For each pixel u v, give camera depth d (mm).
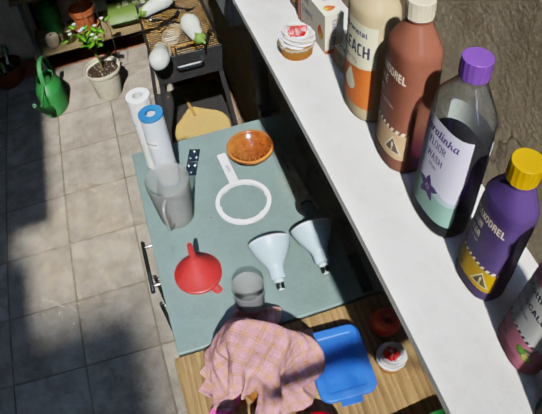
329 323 1233
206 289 1299
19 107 3042
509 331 592
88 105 2996
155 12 2239
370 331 1213
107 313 2188
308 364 1087
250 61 2244
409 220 744
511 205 538
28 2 3027
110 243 2403
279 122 1644
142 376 2012
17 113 3010
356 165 811
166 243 1400
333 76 941
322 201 1449
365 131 854
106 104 2989
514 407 575
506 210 545
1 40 3177
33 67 3273
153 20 2234
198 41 2072
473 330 638
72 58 3292
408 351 1177
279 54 989
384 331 1163
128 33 3082
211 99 2646
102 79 2856
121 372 2026
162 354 2066
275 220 1422
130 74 3139
